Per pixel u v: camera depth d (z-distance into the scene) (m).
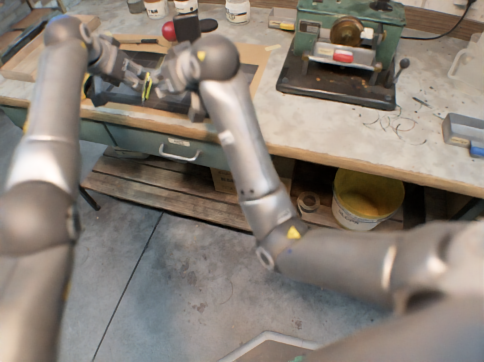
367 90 0.699
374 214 1.273
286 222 0.463
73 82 0.379
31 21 2.346
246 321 1.238
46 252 0.268
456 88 0.745
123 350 1.182
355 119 0.687
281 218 0.457
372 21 0.648
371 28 0.661
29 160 0.305
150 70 0.824
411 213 1.490
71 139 0.351
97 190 1.405
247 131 0.415
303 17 0.689
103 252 1.436
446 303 0.127
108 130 0.831
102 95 0.536
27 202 0.266
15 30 2.476
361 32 0.634
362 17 0.645
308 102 0.725
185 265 1.386
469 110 0.697
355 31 0.641
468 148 0.624
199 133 0.696
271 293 1.300
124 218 1.540
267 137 0.665
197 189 1.385
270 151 0.676
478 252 0.197
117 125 0.787
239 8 0.901
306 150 0.643
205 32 0.931
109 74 0.517
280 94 0.746
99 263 1.404
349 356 0.117
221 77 0.395
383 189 1.226
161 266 1.387
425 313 0.125
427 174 0.594
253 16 0.983
